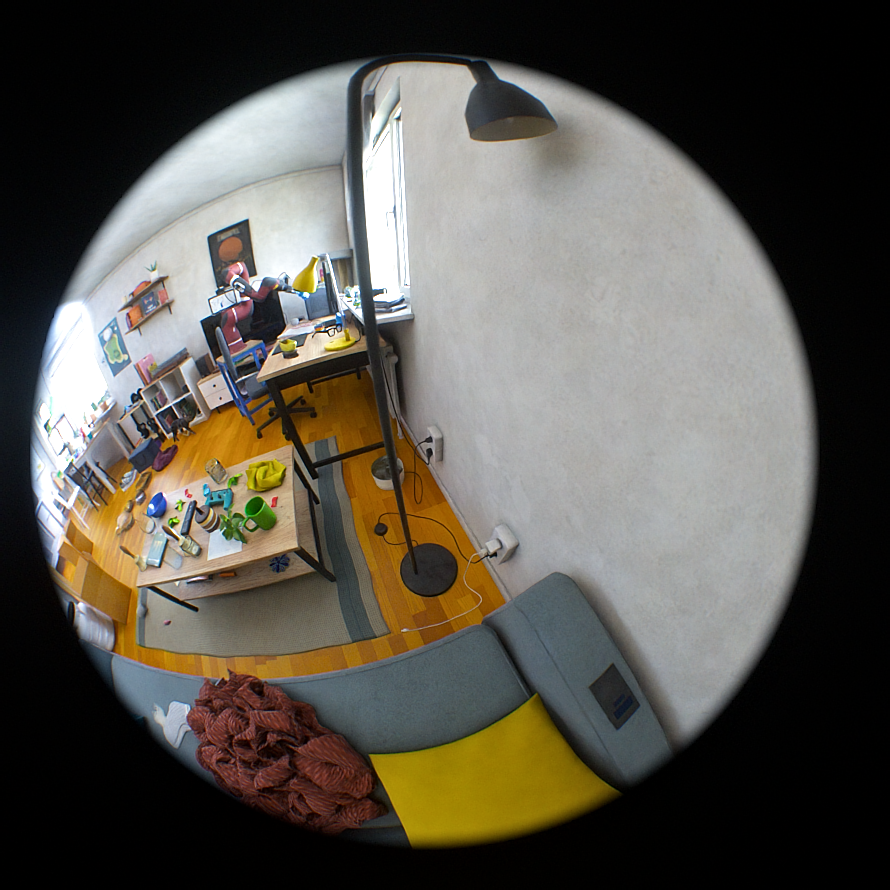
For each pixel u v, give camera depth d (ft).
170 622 1.820
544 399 1.405
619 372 0.837
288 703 0.842
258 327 6.153
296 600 2.755
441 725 0.910
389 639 2.461
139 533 2.972
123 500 3.616
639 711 0.393
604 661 0.778
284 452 3.072
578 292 0.862
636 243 0.445
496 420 2.030
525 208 0.822
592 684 0.689
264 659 1.993
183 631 1.826
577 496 1.332
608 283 0.685
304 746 0.553
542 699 0.979
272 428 5.866
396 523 3.786
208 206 2.505
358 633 2.485
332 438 5.369
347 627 2.536
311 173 3.519
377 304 3.070
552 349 1.195
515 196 0.814
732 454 0.360
